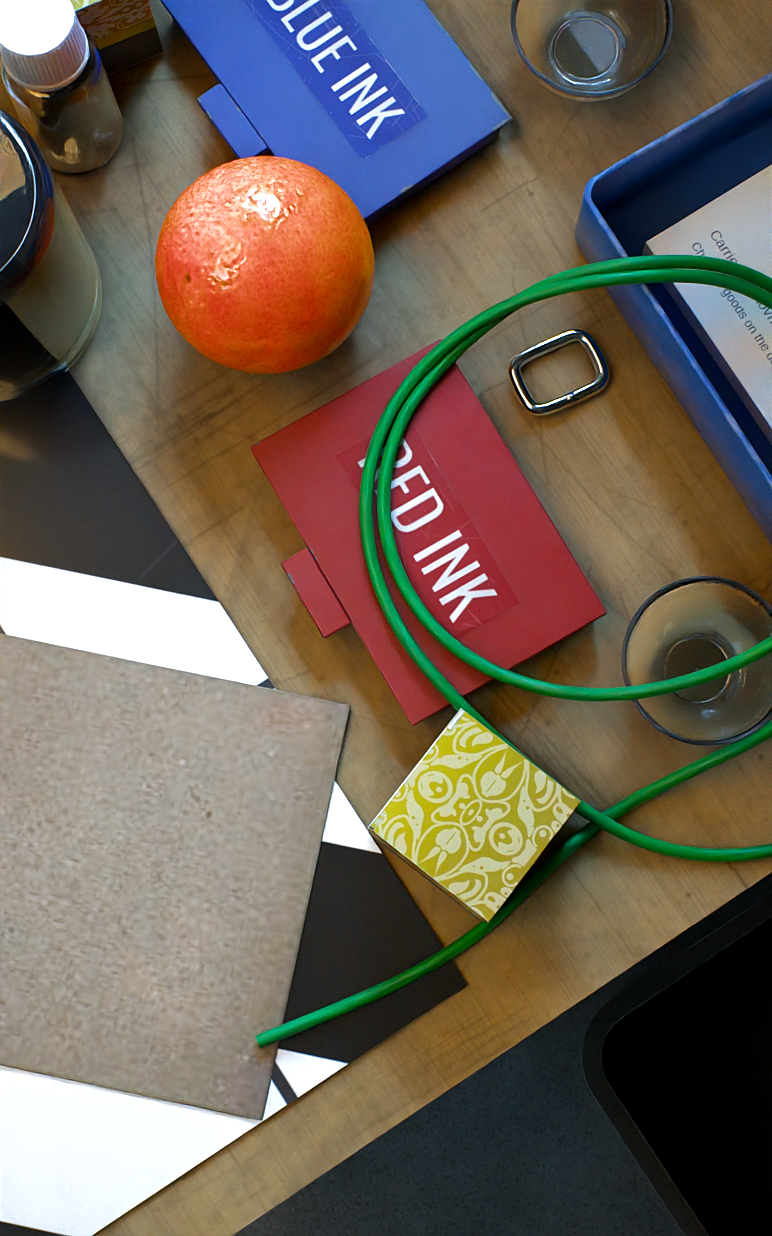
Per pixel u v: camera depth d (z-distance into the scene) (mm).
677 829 672
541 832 620
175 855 668
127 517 687
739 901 1558
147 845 668
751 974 1547
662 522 688
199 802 671
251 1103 656
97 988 661
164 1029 659
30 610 682
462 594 668
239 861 668
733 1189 1522
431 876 617
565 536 687
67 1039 659
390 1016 661
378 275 702
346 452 676
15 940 664
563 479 690
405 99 695
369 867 668
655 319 660
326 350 658
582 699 653
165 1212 654
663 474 690
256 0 701
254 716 675
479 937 661
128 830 669
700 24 716
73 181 708
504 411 694
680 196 703
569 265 702
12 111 712
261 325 634
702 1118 1530
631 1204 1524
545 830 620
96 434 692
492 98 695
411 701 663
